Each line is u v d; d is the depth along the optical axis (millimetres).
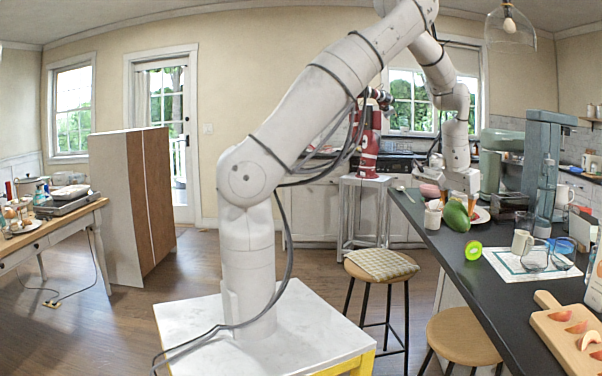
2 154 3263
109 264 2555
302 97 506
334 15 3463
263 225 567
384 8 546
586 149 2796
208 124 3838
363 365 568
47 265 2773
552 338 444
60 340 1715
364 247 3442
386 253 1612
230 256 553
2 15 2115
